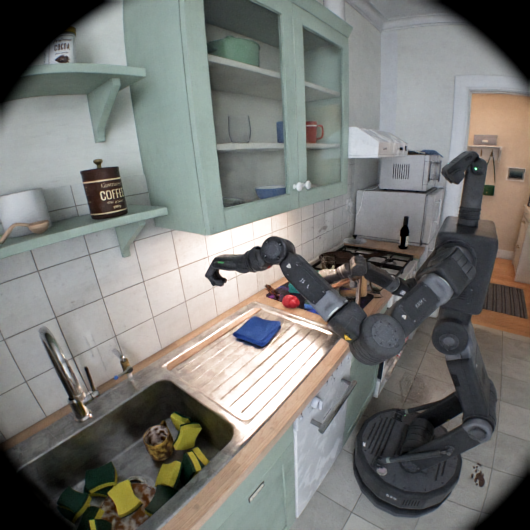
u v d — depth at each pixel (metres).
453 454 1.000
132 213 0.722
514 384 1.861
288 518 1.072
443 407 1.237
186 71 0.644
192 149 0.725
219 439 0.845
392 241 2.225
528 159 3.479
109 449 0.823
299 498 1.100
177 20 0.600
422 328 2.628
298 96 0.987
